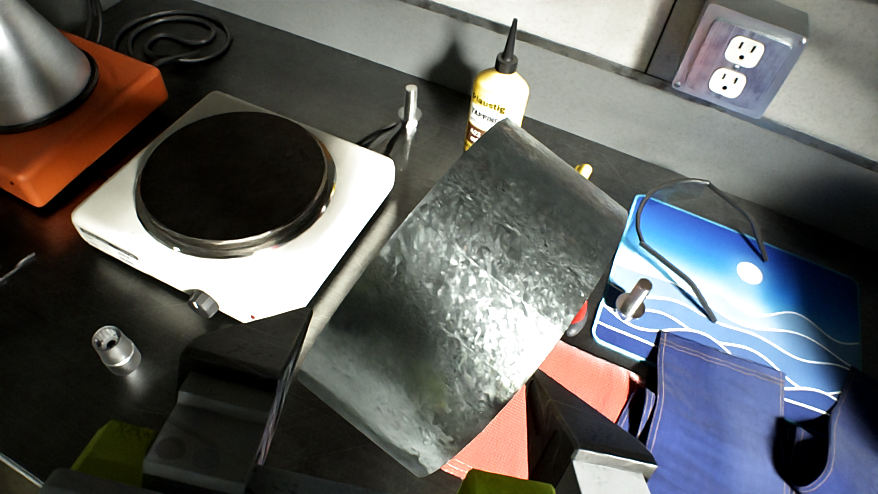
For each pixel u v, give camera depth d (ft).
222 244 1.685
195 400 0.436
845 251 2.265
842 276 2.163
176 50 2.639
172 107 2.388
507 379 0.591
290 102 2.478
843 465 1.550
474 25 2.365
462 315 0.592
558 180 0.684
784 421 1.758
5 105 1.868
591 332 1.900
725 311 2.001
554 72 2.366
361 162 2.024
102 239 1.752
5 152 1.871
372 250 2.025
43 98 1.922
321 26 2.713
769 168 2.249
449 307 0.593
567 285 0.607
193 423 0.424
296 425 1.612
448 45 2.492
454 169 0.626
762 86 1.830
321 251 1.780
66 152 1.947
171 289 1.842
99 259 1.883
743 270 2.129
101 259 1.884
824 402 1.808
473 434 0.611
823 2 1.737
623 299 1.927
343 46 2.748
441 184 0.615
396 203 2.174
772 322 1.991
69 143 1.947
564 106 2.467
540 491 0.432
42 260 1.855
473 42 2.427
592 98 2.378
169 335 1.741
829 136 2.043
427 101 2.573
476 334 0.592
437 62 2.584
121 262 1.885
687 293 2.034
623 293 1.943
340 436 1.606
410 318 0.598
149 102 2.227
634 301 1.854
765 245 2.223
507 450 1.606
